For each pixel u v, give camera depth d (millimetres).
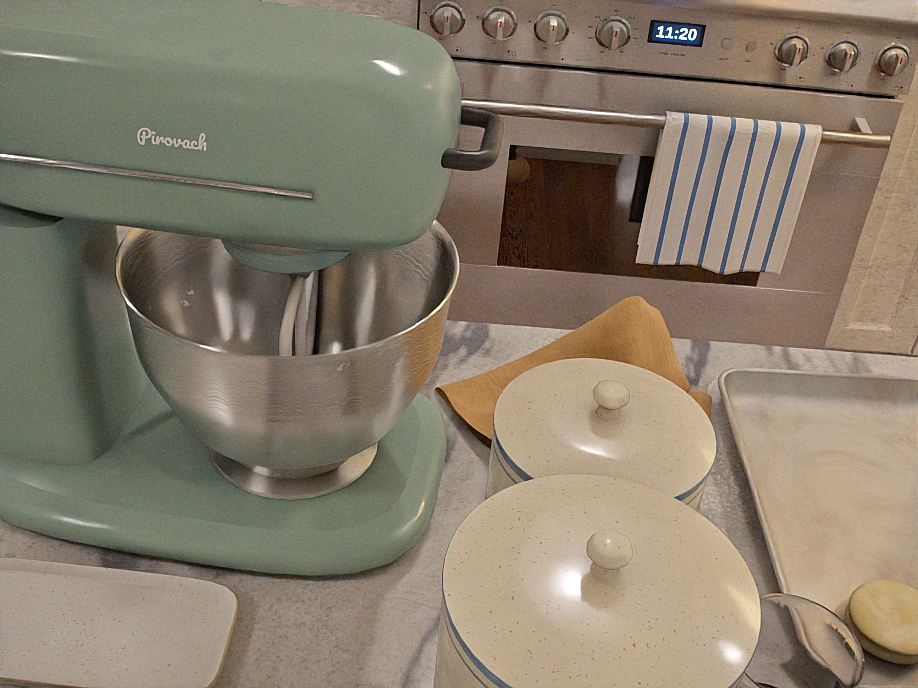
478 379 924
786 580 774
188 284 790
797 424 920
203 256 795
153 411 819
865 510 840
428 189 620
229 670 681
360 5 2008
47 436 758
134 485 755
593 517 539
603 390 621
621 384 627
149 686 657
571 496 555
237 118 588
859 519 832
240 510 744
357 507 755
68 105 597
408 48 615
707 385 956
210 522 733
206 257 797
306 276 740
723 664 480
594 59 1970
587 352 924
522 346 982
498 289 2272
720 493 846
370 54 600
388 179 606
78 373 736
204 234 642
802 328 2307
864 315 2383
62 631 685
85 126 602
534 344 986
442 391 921
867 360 1005
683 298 2271
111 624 692
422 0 1915
